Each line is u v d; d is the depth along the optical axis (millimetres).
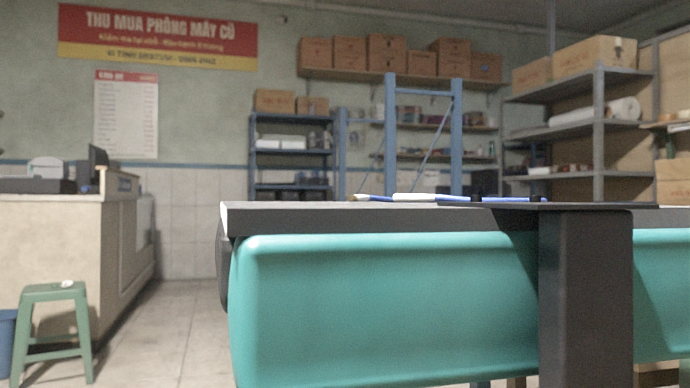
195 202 4997
